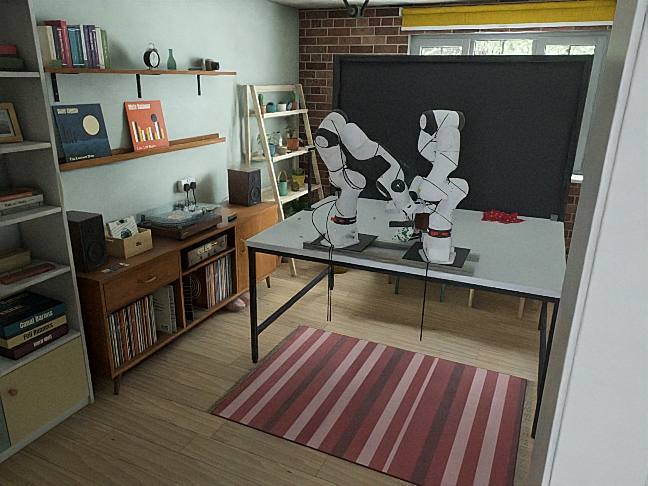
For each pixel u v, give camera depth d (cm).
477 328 363.9
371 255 262.0
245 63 420.5
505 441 251.3
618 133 29.9
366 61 360.9
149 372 304.4
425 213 303.7
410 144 365.4
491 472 231.6
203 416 266.4
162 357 320.5
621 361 33.2
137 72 291.6
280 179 504.2
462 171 356.2
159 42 330.4
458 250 264.1
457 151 239.1
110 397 280.8
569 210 437.1
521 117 331.2
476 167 351.6
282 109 459.9
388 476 228.9
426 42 451.9
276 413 268.6
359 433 254.7
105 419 263.2
